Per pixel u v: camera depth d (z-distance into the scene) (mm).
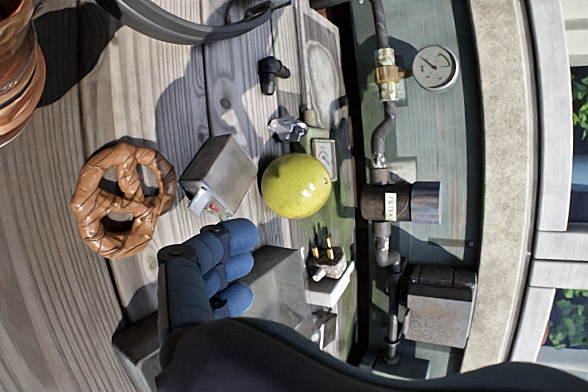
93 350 146
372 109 468
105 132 157
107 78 154
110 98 158
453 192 422
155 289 191
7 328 105
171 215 204
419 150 440
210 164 200
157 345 150
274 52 309
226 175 212
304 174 253
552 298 402
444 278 411
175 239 207
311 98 381
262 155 295
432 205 299
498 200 368
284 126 287
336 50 453
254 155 285
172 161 203
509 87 326
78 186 137
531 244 424
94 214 141
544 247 401
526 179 340
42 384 115
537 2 323
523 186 344
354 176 534
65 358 130
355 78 492
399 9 399
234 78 255
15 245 112
